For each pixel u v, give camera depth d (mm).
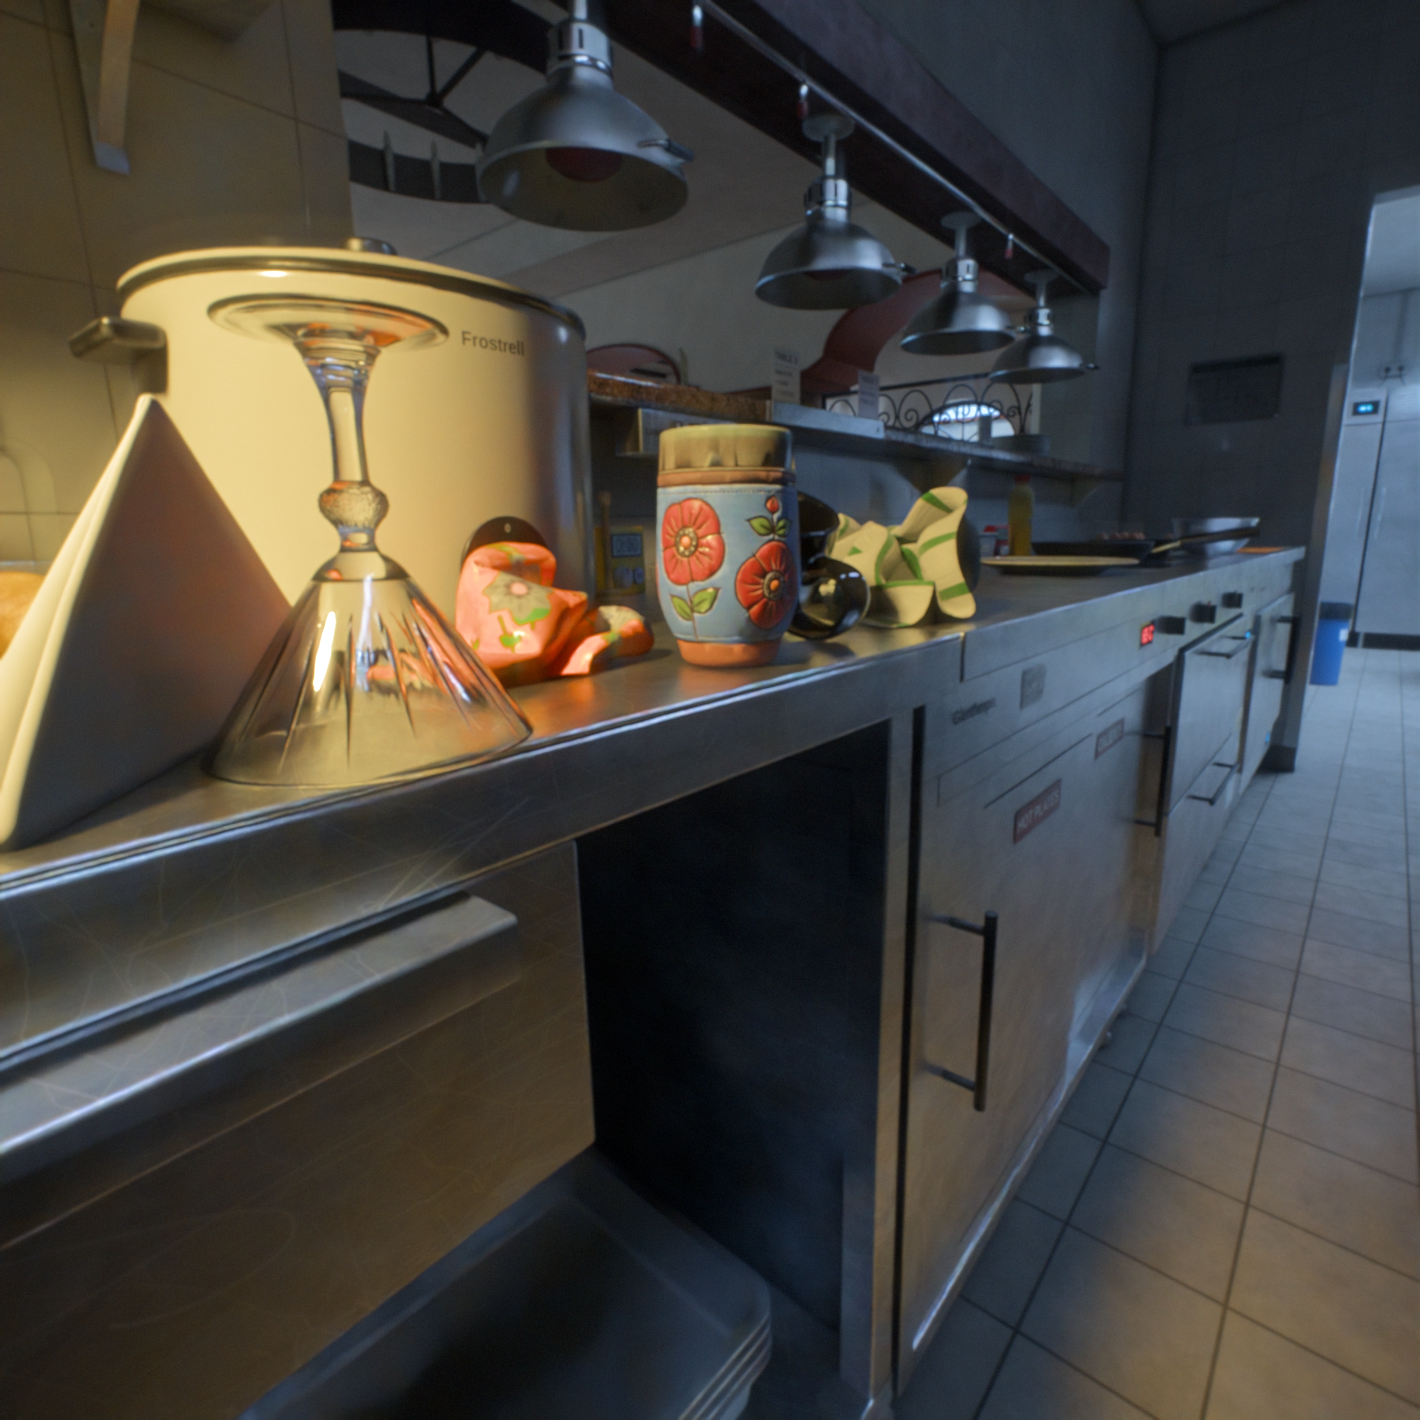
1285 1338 982
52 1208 178
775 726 423
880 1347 728
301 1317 263
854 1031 665
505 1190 324
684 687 399
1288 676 2538
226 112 777
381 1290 285
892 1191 705
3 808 199
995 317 2135
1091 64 2556
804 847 733
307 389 458
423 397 483
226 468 470
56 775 213
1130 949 1519
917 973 683
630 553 968
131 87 720
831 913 726
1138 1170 1238
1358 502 6200
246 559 343
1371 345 6537
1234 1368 948
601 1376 706
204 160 768
